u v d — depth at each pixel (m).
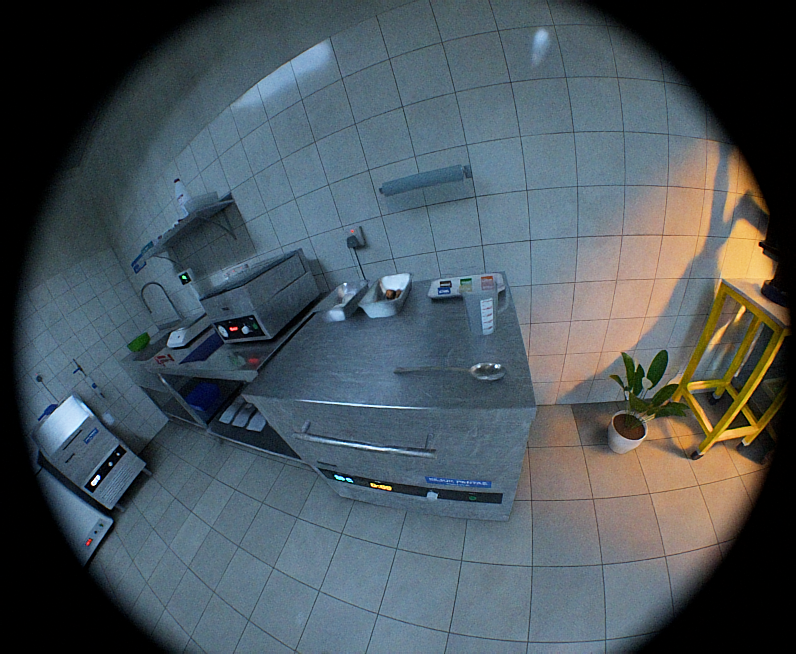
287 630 0.662
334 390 0.591
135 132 0.885
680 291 0.768
